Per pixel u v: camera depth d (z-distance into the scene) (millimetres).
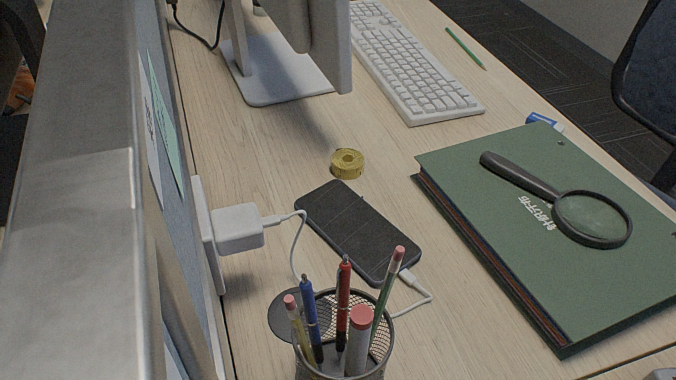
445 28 966
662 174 1059
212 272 423
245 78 797
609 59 2275
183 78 813
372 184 632
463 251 554
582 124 2025
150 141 190
